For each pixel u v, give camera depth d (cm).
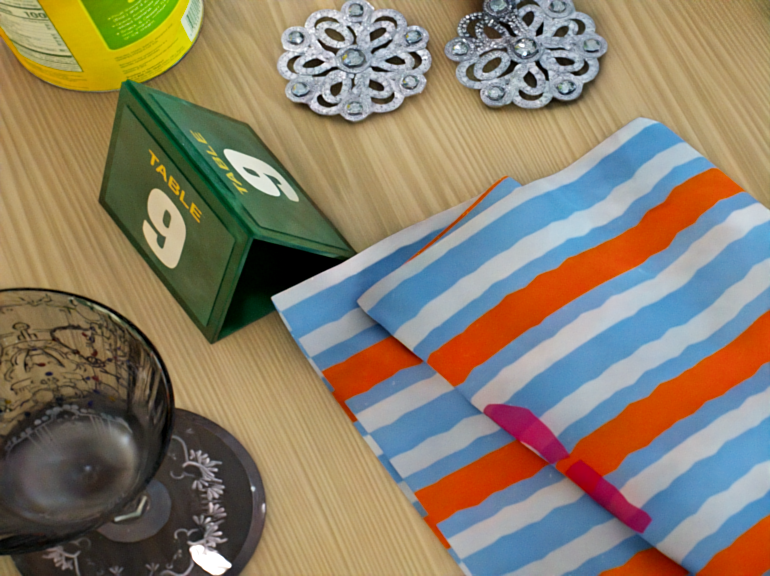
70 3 69.7
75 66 75.0
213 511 69.4
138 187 71.2
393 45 77.1
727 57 76.6
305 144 76.1
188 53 78.1
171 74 77.7
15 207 75.6
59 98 77.5
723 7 77.6
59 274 74.3
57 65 75.2
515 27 77.1
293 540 69.5
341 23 77.7
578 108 76.0
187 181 67.1
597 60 76.9
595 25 77.6
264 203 69.0
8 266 74.6
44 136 76.9
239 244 66.1
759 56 76.6
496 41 77.0
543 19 77.2
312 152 75.9
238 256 66.7
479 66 76.5
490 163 75.3
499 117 76.1
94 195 75.6
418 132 76.0
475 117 76.1
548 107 76.1
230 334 72.9
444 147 75.7
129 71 76.2
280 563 69.1
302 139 76.2
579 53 76.4
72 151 76.5
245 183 69.1
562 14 77.2
